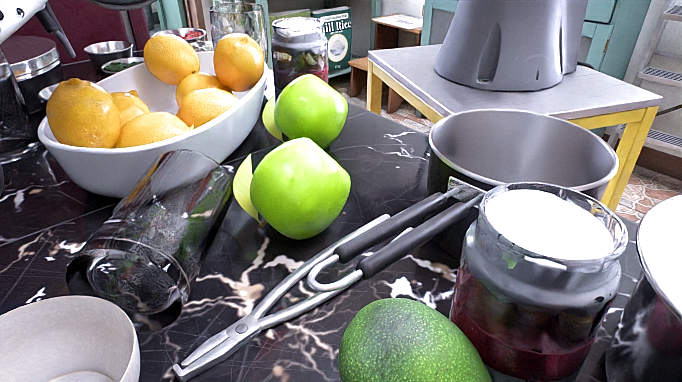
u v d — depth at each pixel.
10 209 0.420
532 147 0.409
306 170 0.331
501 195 0.239
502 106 0.723
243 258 0.361
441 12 2.126
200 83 0.528
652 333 0.217
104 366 0.267
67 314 0.264
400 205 0.424
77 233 0.389
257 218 0.376
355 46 3.142
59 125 0.392
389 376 0.197
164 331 0.300
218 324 0.305
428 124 2.415
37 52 0.614
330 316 0.310
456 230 0.342
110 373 0.265
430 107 0.768
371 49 2.926
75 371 0.269
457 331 0.217
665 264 0.211
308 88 0.462
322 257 0.354
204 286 0.335
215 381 0.269
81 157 0.377
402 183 0.457
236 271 0.349
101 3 0.356
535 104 0.729
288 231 0.345
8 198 0.436
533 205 0.231
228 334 0.289
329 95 0.466
